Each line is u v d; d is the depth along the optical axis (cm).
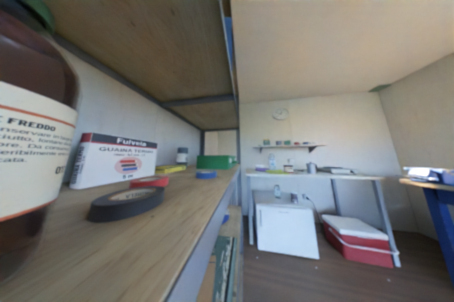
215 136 149.9
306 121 144.9
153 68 31.1
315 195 128.4
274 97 150.4
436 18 65.2
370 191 119.1
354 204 119.8
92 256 5.5
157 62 29.2
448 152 89.7
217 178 26.2
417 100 104.7
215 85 38.5
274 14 63.1
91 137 19.2
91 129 27.5
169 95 44.6
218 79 35.6
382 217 80.1
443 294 58.5
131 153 25.8
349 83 122.3
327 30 71.2
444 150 91.5
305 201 129.3
